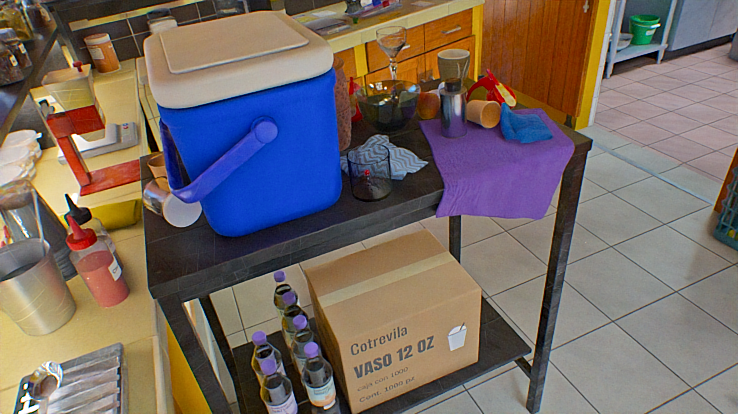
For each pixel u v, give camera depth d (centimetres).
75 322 86.1
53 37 194.4
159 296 78.1
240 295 218.1
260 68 68.9
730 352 168.1
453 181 91.5
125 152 143.7
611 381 163.8
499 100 111.5
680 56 399.7
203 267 79.3
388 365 125.3
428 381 136.1
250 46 74.2
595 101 306.7
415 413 161.7
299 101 73.9
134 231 108.2
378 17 248.0
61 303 84.0
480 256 222.7
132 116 167.7
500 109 108.0
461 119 104.4
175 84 66.0
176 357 109.3
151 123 189.2
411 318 119.1
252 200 80.1
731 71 364.1
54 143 151.8
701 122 304.5
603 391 161.1
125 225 109.4
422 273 130.5
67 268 95.4
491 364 139.5
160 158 102.5
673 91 346.0
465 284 125.4
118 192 123.9
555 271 121.0
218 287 82.4
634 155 280.7
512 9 324.3
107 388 73.3
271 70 69.5
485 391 165.7
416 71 268.0
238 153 72.5
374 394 129.5
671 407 154.1
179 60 71.9
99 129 120.2
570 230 114.2
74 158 122.4
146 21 228.5
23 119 145.2
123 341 81.1
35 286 78.8
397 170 93.6
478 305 126.8
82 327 84.9
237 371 147.0
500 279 209.1
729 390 156.8
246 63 69.1
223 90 68.2
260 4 243.6
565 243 116.0
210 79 67.0
